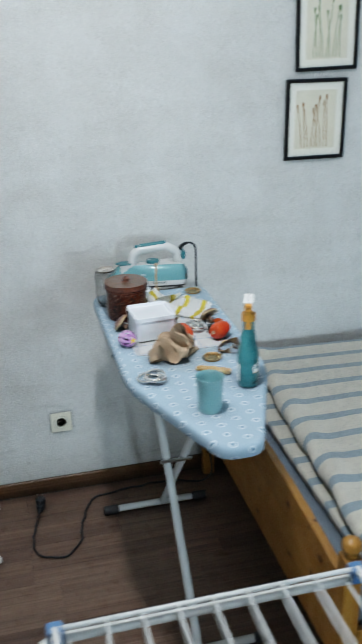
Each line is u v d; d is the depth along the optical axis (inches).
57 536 104.43
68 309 104.34
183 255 98.31
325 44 99.00
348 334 117.26
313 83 100.57
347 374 101.67
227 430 63.31
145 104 96.45
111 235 101.87
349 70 101.38
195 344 79.76
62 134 95.31
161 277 97.75
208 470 117.25
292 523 80.47
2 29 89.10
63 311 104.27
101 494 112.92
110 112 95.75
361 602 43.74
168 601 92.37
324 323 115.43
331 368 103.45
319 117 102.56
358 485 78.02
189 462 118.38
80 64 92.70
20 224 98.28
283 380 100.23
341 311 115.37
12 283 100.99
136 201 100.95
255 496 92.88
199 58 95.95
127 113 96.32
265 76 98.89
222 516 107.64
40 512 108.74
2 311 102.11
